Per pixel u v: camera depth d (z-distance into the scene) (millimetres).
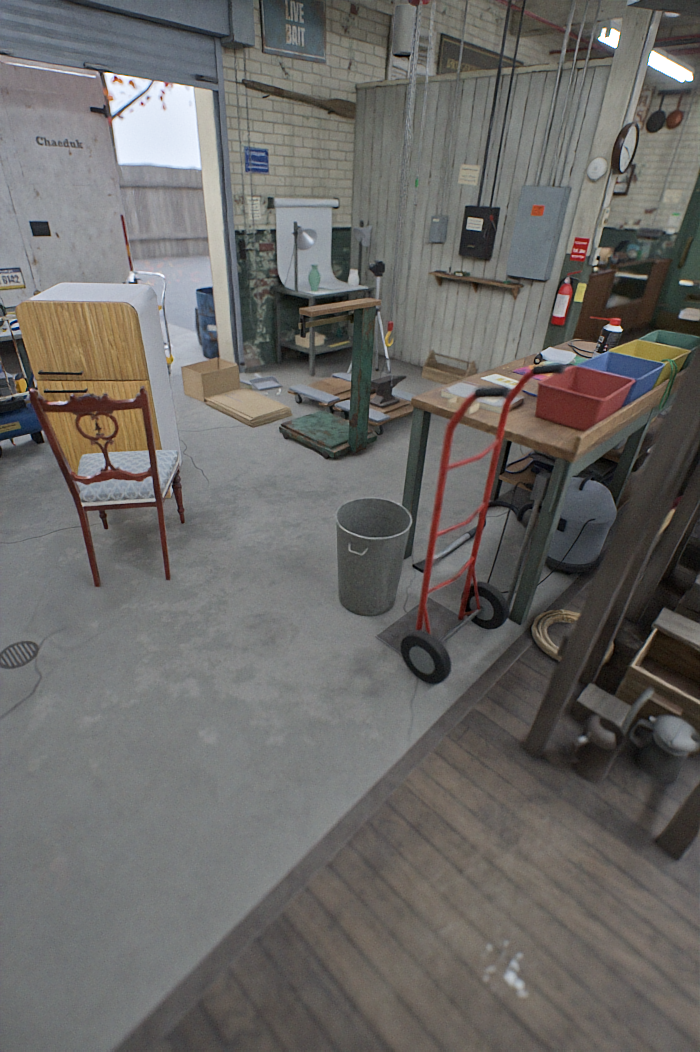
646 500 1319
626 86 3493
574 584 2589
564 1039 1197
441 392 2322
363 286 5279
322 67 4552
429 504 3186
